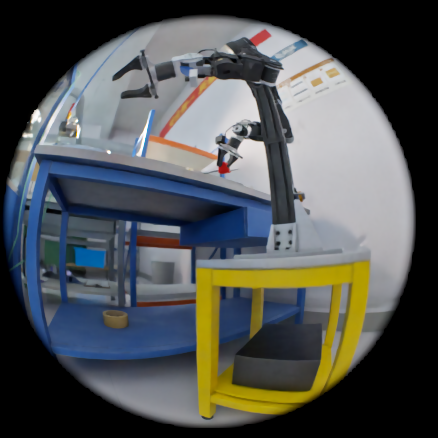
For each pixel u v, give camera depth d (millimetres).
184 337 588
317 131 1017
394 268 537
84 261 2621
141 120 4506
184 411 305
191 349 523
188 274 2234
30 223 311
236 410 309
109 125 3900
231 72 356
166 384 454
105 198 744
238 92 1787
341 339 205
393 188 578
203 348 322
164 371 549
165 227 3005
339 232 882
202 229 972
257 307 599
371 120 642
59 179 496
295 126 1175
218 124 2059
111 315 650
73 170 407
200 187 639
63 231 779
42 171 342
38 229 333
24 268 834
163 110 4202
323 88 910
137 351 430
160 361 631
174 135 3284
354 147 790
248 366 318
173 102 3847
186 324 738
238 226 754
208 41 2131
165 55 2427
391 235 585
